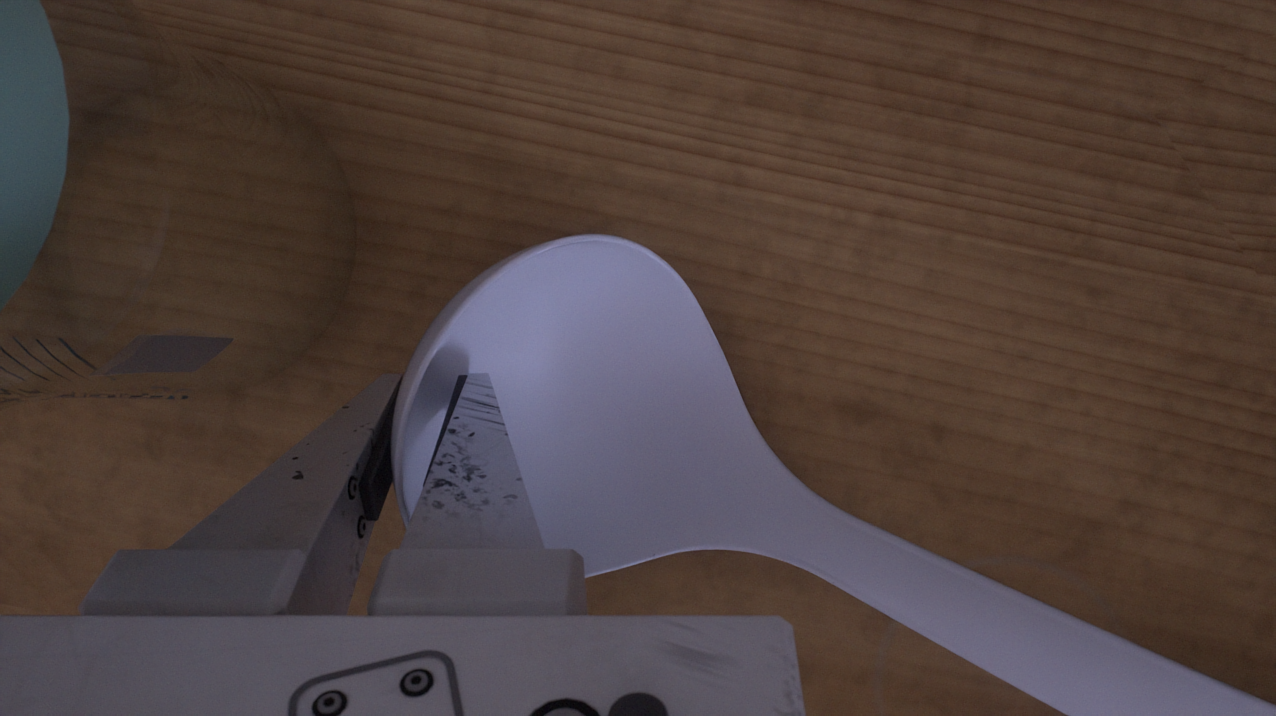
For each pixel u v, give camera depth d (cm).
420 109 20.4
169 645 10.9
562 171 20.4
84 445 20.6
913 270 20.5
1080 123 20.4
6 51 9.5
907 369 20.5
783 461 20.6
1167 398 20.5
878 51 20.4
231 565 12.7
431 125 20.4
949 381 20.5
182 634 11.0
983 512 20.6
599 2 20.4
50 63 10.2
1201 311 20.5
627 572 20.6
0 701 10.3
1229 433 20.6
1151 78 20.4
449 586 12.3
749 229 20.5
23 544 20.6
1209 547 20.6
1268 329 20.5
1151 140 20.4
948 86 20.4
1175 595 20.6
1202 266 20.5
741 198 20.5
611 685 10.2
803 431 20.6
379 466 16.0
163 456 20.6
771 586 20.6
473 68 20.4
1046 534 20.6
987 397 20.5
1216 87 20.4
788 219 20.5
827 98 20.4
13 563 20.6
